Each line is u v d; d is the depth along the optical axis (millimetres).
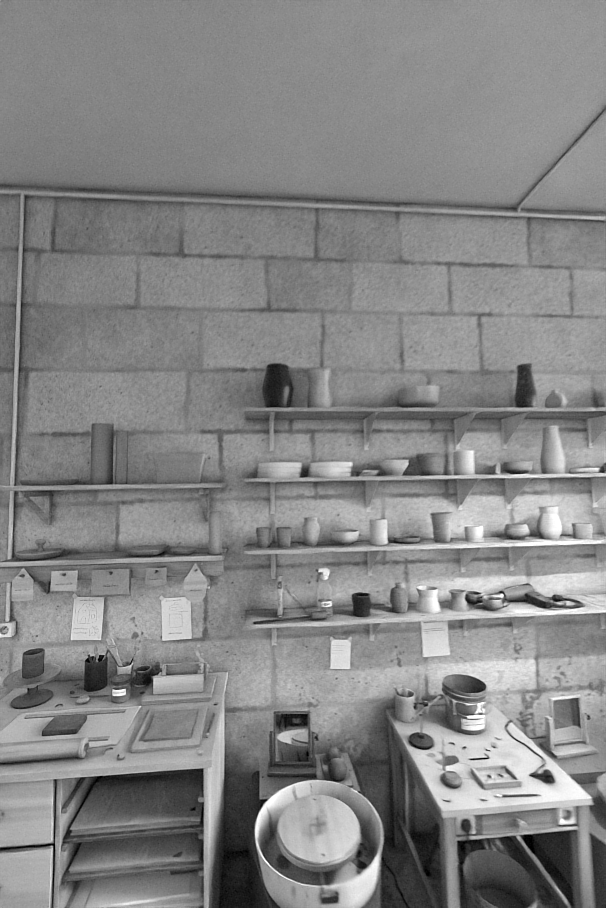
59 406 2140
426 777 1649
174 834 1560
